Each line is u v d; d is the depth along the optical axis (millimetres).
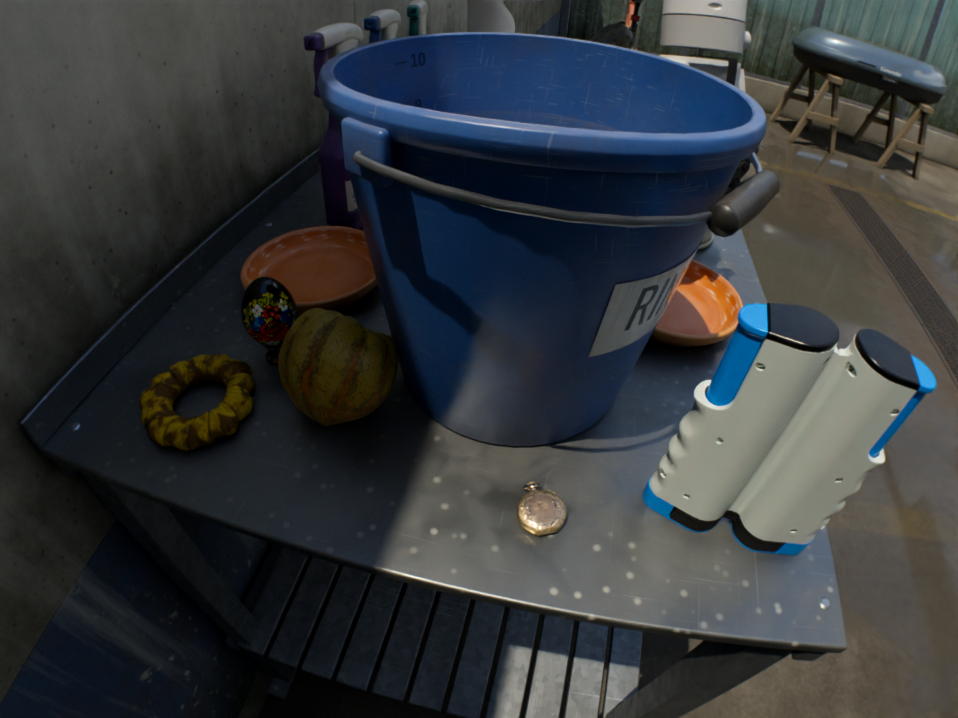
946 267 2372
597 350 330
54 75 327
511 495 382
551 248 259
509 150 214
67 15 318
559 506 364
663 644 999
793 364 247
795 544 334
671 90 377
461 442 417
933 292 2141
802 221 2566
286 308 431
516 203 223
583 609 318
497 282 282
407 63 385
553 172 225
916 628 976
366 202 302
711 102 343
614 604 320
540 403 366
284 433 413
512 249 262
